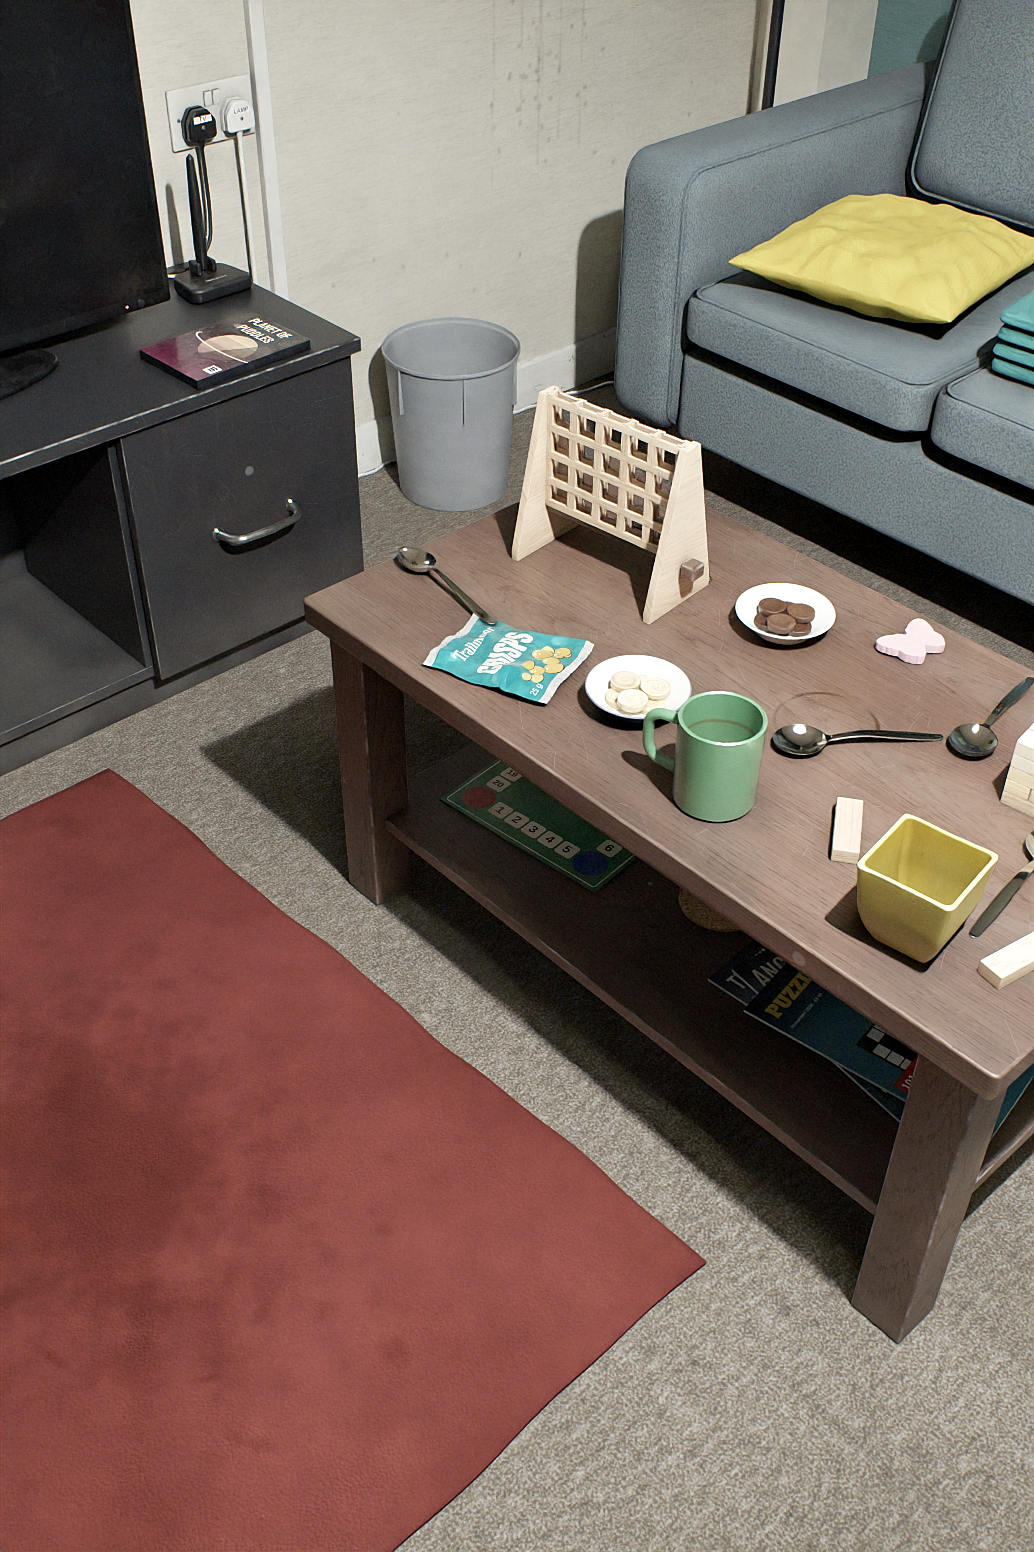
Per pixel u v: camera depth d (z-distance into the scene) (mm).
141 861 2020
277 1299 1530
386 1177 1643
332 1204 1616
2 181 1920
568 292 3009
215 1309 1521
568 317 3044
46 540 2309
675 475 1607
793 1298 1544
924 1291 1471
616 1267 1562
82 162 1979
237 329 2148
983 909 1350
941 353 2282
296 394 2152
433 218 2688
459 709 1569
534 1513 1376
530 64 2671
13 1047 1775
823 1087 1574
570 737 1533
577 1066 1771
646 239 2499
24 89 1883
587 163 2877
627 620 1694
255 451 2151
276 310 2235
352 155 2509
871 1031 1617
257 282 2470
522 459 2894
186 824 2087
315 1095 1726
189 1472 1395
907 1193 1388
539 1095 1738
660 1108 1726
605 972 1695
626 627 1684
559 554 1799
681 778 1424
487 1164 1657
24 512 2327
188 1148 1669
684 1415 1448
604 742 1527
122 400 2006
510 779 1945
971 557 2312
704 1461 1415
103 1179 1637
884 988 1277
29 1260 1561
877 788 1476
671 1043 1618
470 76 2595
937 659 1643
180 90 2239
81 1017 1811
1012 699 1571
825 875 1382
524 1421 1435
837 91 2693
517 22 2608
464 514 2734
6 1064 1756
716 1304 1538
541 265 2923
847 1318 1528
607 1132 1699
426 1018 1824
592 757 1508
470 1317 1517
